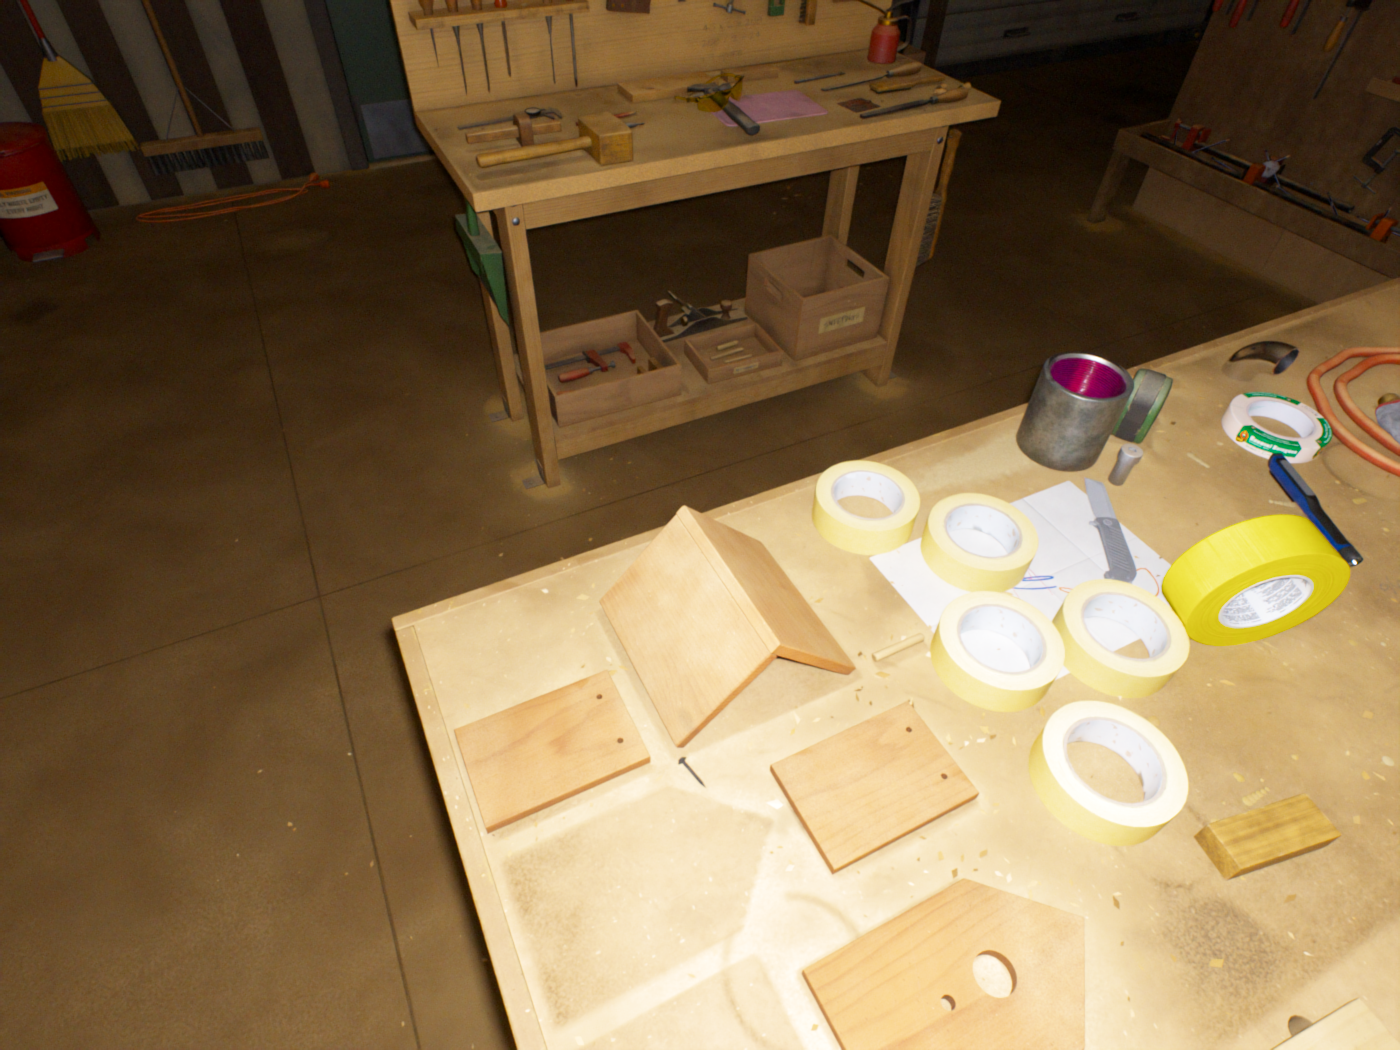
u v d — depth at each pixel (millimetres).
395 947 1385
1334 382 1113
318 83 3378
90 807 1549
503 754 693
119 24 2979
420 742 1658
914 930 599
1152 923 618
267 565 1987
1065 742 682
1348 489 970
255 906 1428
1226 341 1196
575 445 2139
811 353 2356
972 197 3559
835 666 743
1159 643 776
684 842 655
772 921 614
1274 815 652
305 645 1821
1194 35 5260
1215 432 1043
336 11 3247
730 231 3289
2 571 1958
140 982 1341
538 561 2012
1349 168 2728
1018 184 3666
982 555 882
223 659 1792
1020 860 650
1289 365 1086
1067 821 666
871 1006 564
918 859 648
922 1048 546
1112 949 604
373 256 3092
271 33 3197
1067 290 3000
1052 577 862
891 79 2013
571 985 581
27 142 2804
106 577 1951
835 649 763
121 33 2998
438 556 2017
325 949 1381
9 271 2965
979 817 674
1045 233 3326
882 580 856
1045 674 729
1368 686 772
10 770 1599
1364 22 2570
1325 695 765
